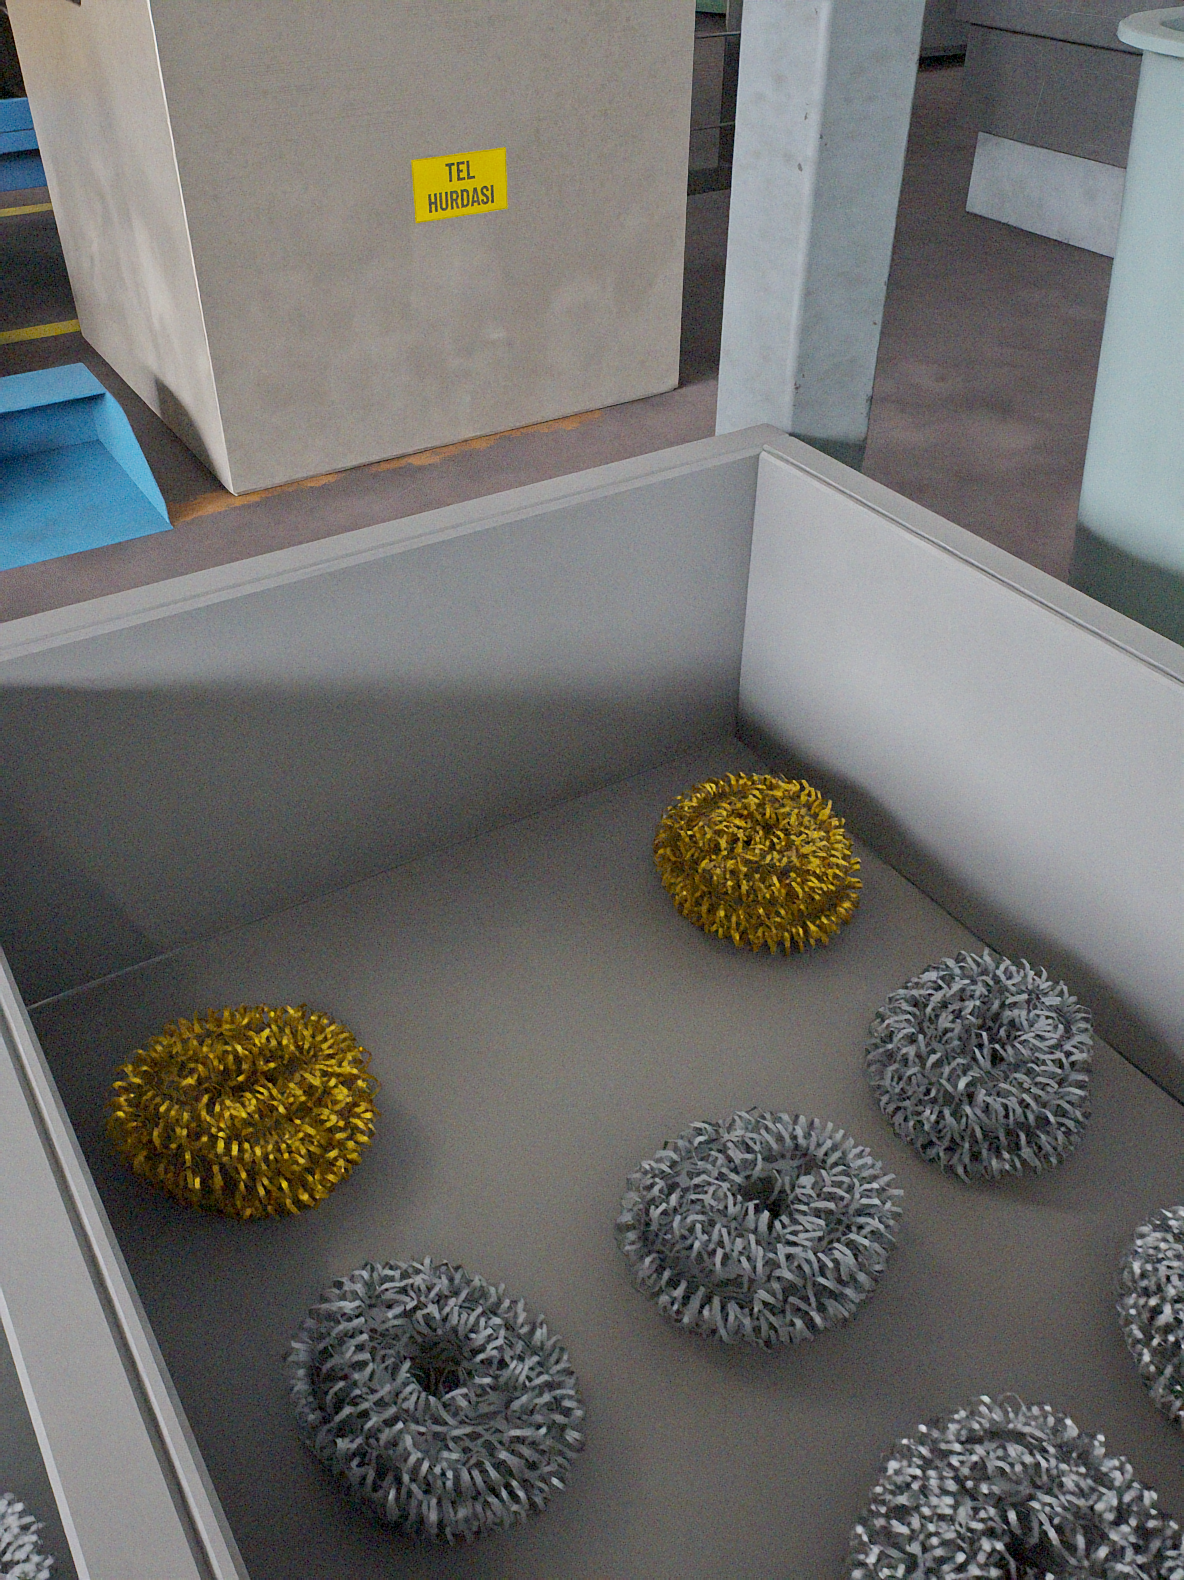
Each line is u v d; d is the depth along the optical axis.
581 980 0.404
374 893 0.434
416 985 0.402
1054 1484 0.256
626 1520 0.280
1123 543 0.448
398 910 0.428
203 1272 0.325
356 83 1.049
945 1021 0.353
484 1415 0.270
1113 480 0.443
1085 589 0.472
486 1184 0.346
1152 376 0.414
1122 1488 0.256
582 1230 0.335
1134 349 0.417
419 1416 0.268
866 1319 0.316
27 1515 0.263
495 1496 0.269
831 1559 0.274
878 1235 0.309
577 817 0.466
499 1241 0.332
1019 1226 0.336
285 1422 0.296
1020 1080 0.340
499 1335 0.279
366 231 1.115
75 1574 0.276
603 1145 0.355
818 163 0.399
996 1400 0.300
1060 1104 0.340
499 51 1.096
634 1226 0.331
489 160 1.140
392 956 0.411
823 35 0.378
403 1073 0.375
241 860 0.409
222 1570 0.165
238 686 0.376
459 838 0.455
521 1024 0.389
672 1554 0.274
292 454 1.185
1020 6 1.661
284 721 0.390
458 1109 0.365
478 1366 0.277
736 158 0.425
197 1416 0.297
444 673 0.413
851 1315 0.317
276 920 0.424
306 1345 0.286
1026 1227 0.336
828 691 0.445
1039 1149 0.355
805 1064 0.378
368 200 1.103
